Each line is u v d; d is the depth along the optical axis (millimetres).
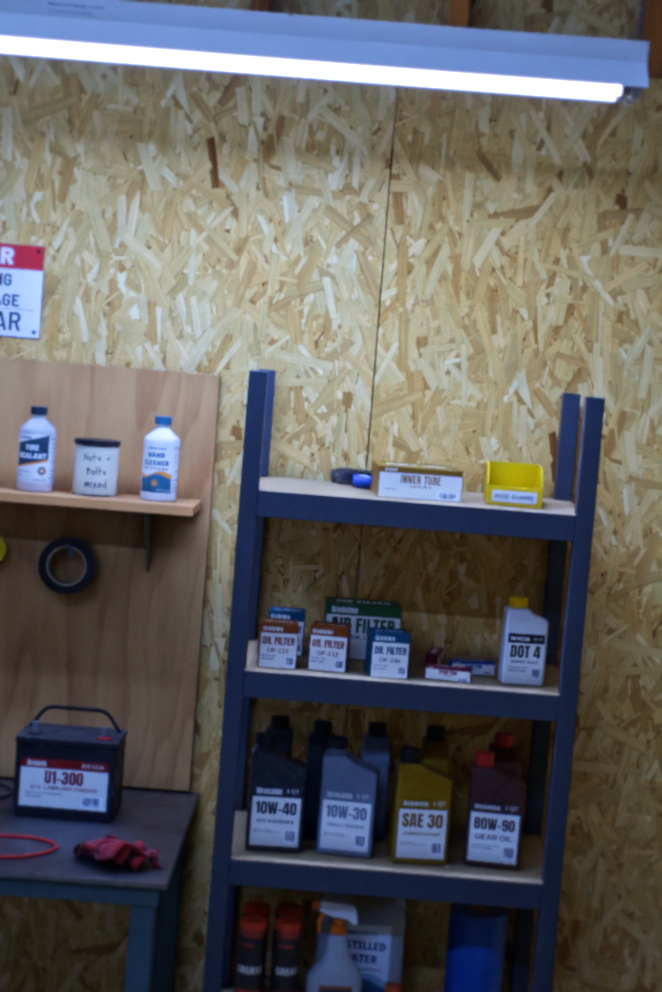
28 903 3742
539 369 3638
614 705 3693
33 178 3619
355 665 3436
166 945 3674
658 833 3714
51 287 3636
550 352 3635
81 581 3597
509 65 3034
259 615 3687
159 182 3616
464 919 3581
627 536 3664
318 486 3463
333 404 3649
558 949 3737
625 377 3638
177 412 3632
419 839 3371
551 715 3292
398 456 3656
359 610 3496
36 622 3671
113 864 3159
